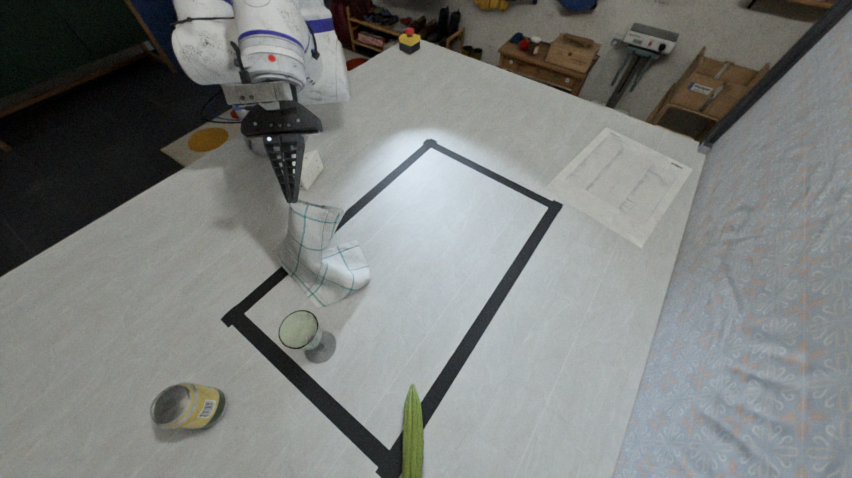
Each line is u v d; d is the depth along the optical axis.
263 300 0.668
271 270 0.709
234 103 0.431
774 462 0.297
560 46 2.030
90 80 2.679
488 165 0.923
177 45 0.530
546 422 0.548
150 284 0.683
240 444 0.521
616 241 0.775
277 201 0.827
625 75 2.121
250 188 0.851
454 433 0.536
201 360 0.595
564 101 1.124
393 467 0.507
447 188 0.866
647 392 0.548
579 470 0.510
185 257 0.724
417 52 1.311
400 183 0.873
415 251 0.746
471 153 0.952
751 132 0.761
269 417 0.544
